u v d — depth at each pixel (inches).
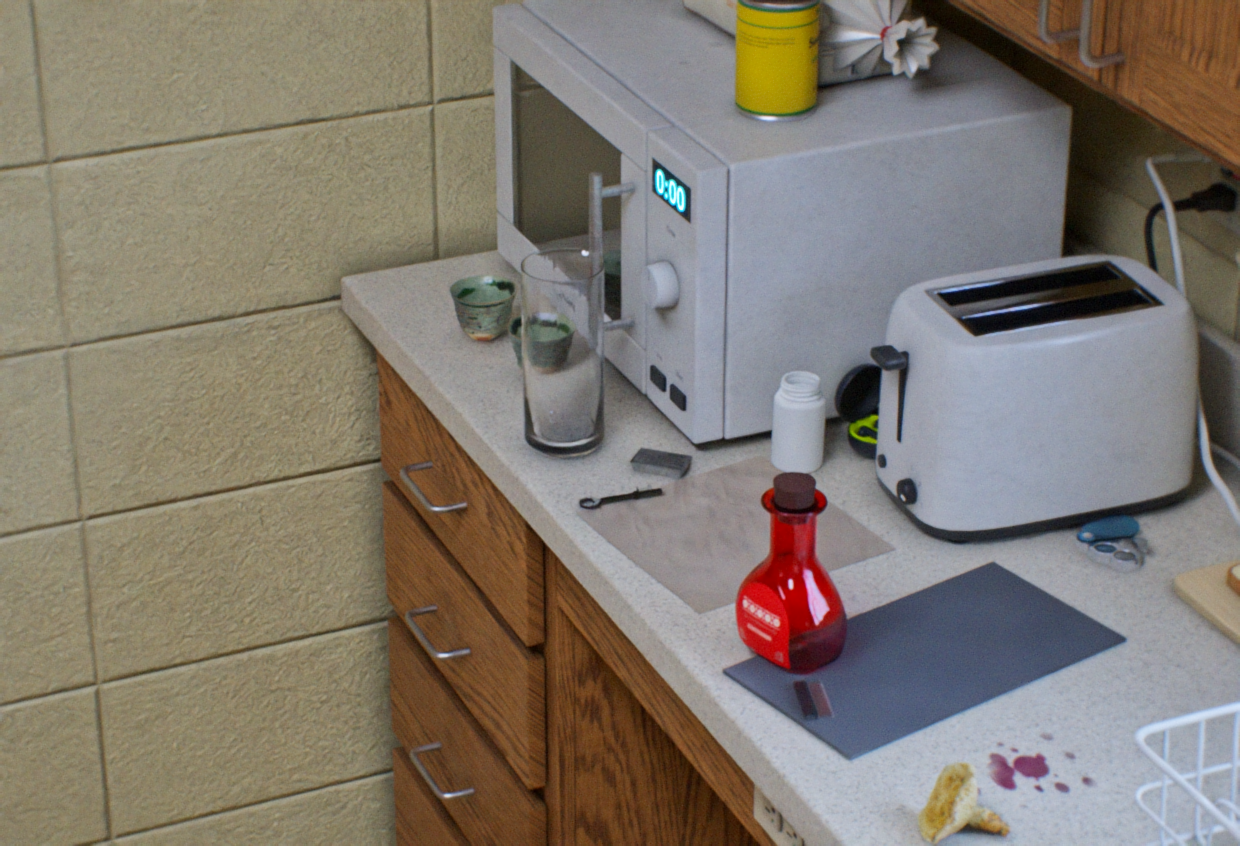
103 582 127.02
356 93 122.20
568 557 105.52
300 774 135.33
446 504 120.79
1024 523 104.23
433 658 126.33
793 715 94.26
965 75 113.08
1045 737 93.38
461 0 122.36
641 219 110.40
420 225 125.96
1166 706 95.02
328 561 131.14
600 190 109.82
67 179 118.69
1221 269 109.93
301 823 136.50
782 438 108.50
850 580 102.10
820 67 111.26
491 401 114.29
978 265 111.55
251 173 121.80
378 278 124.46
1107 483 104.71
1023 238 111.87
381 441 127.39
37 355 121.36
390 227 125.42
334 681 133.95
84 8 116.02
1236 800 90.38
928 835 88.37
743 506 106.73
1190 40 86.64
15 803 129.87
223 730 132.64
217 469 126.95
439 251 126.86
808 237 107.90
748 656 97.72
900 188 108.63
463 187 126.03
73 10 115.87
